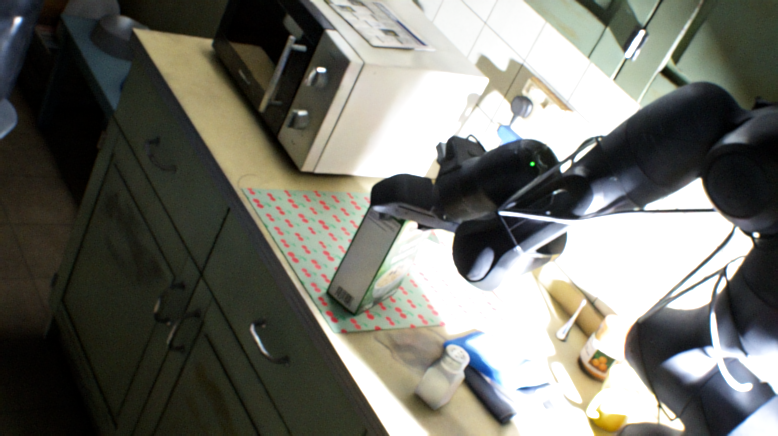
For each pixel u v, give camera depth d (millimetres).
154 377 2106
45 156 3257
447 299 1868
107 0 3386
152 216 2128
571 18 1632
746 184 1062
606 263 1964
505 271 1338
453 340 1752
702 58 1447
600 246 1976
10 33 2057
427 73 1988
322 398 1653
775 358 1186
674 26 1482
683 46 1476
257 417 1802
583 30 1612
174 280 2060
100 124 3545
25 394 2452
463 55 2142
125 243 2228
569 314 2014
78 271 2420
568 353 1903
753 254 1164
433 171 2192
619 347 1831
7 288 2712
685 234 1830
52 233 2970
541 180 1287
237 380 1856
